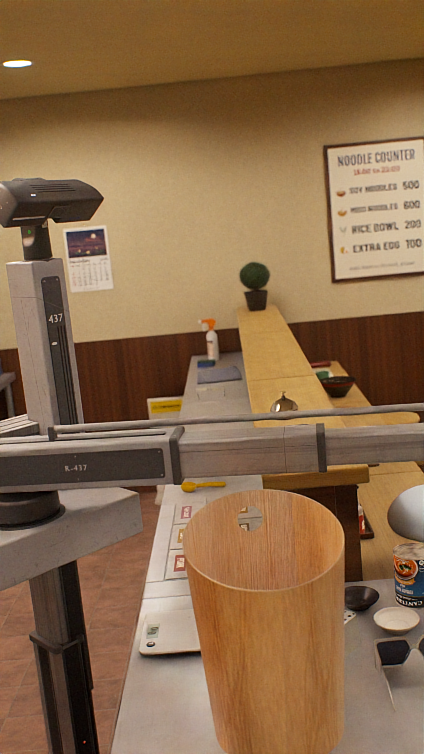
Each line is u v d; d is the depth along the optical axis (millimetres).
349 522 1866
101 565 4212
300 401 2502
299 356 3241
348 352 5079
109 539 1729
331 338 5062
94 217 4923
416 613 1672
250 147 4837
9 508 1624
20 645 3482
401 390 5125
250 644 1234
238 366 4610
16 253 4969
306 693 1261
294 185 4879
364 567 2210
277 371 2988
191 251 4960
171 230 4936
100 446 1600
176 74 4501
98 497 1767
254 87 4769
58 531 1639
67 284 5005
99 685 3125
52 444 1626
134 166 4862
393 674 1511
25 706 3035
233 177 4871
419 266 4953
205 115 4802
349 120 4803
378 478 2895
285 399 2319
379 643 1524
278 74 4754
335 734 1320
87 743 2006
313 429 1585
